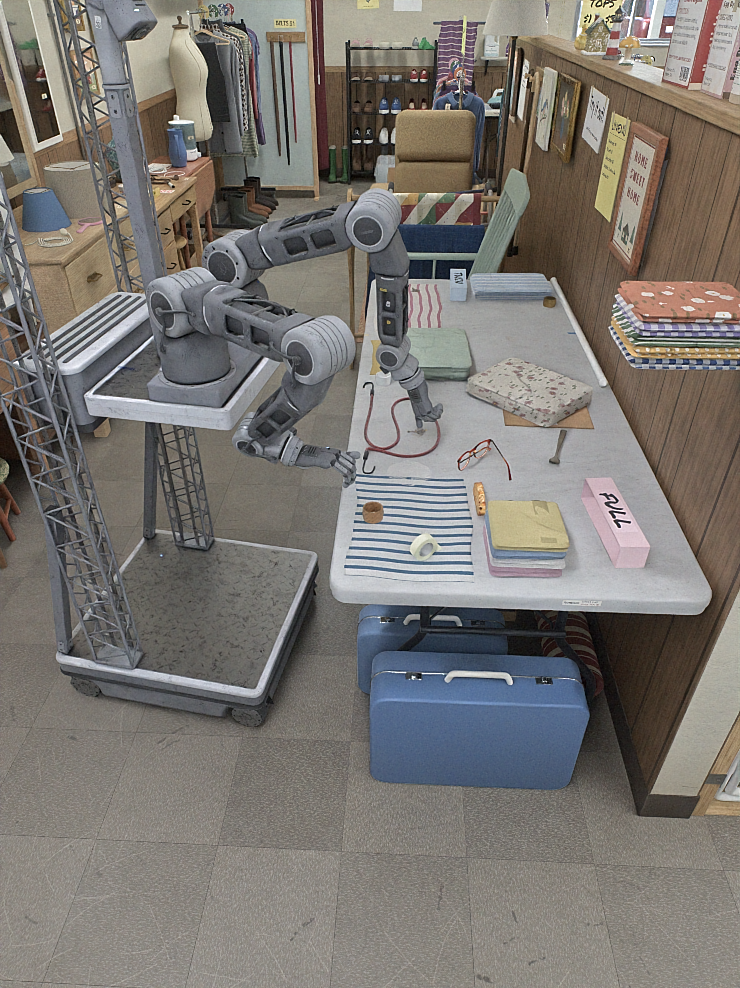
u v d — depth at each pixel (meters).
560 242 2.812
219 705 1.890
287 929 1.533
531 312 2.518
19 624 2.277
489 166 7.629
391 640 1.896
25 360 1.457
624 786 1.806
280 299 4.682
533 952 1.495
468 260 3.462
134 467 3.028
